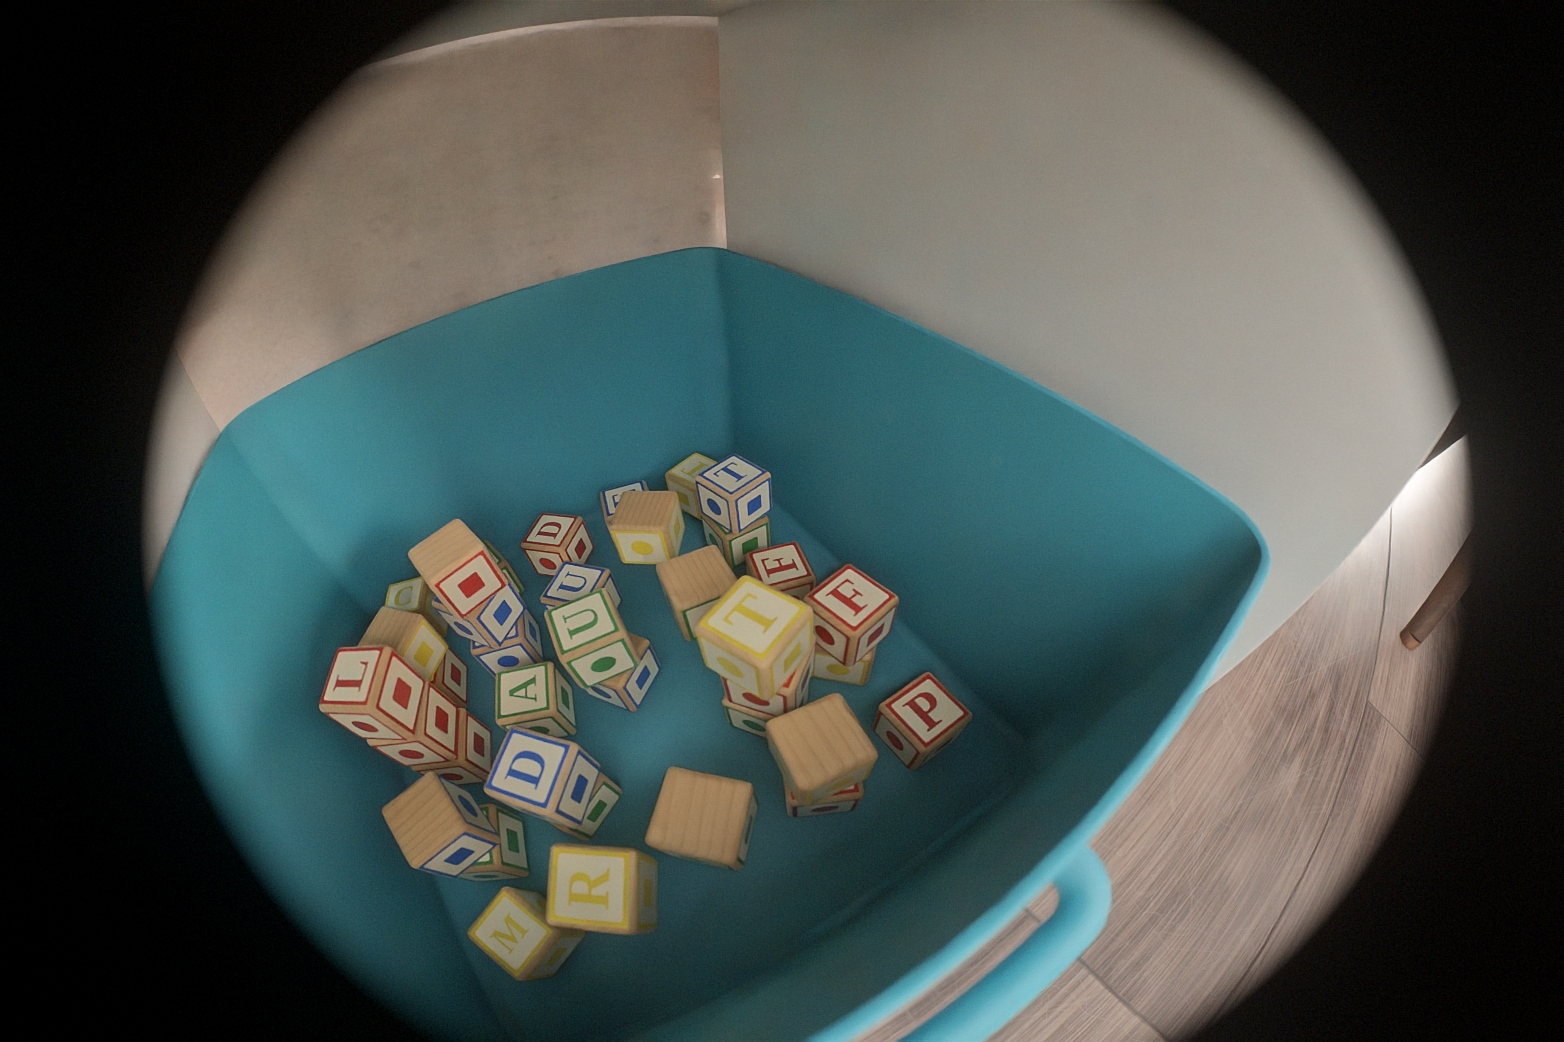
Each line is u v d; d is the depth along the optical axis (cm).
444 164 19.0
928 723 22.6
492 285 25.6
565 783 17.2
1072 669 19.9
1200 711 28.6
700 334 32.9
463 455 27.9
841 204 21.4
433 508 28.5
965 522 21.9
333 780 15.0
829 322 23.3
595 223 26.9
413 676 18.4
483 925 14.6
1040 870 5.9
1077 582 17.9
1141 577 15.4
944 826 21.9
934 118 15.0
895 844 21.3
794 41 17.2
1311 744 25.2
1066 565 18.1
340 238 17.8
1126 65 8.8
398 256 20.8
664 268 28.3
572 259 27.7
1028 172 13.7
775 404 31.4
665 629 30.2
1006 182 14.5
